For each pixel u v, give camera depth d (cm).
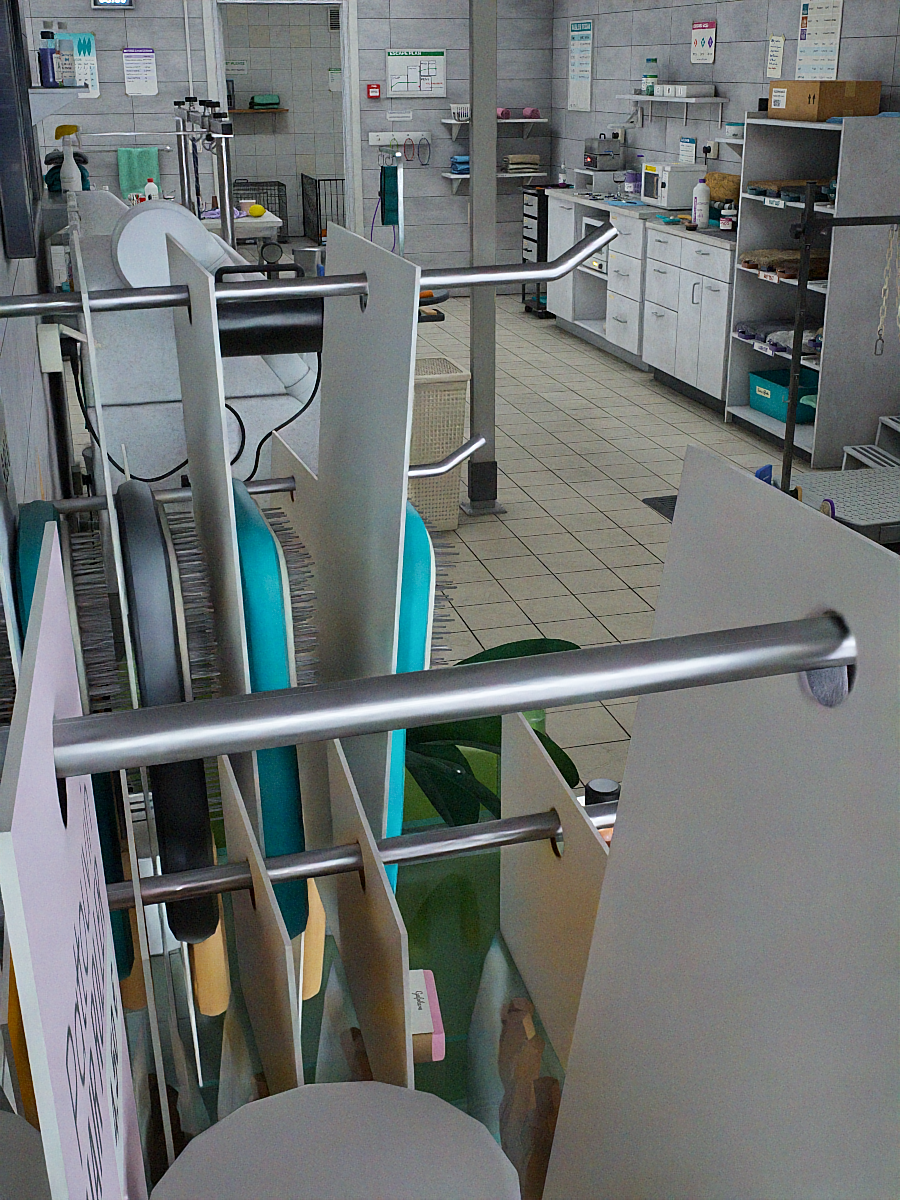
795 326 426.6
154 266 288.9
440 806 133.5
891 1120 13.8
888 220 420.6
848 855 14.6
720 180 705.1
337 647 45.2
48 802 11.8
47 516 39.9
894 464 546.0
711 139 759.3
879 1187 14.0
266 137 1364.6
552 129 1004.8
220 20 934.4
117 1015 17.6
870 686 14.3
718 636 14.6
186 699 39.2
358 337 40.8
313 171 1388.0
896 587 14.0
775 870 16.0
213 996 62.1
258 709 13.3
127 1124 17.2
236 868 28.9
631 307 772.1
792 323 639.3
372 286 38.8
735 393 663.0
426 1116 16.9
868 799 14.3
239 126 1354.2
